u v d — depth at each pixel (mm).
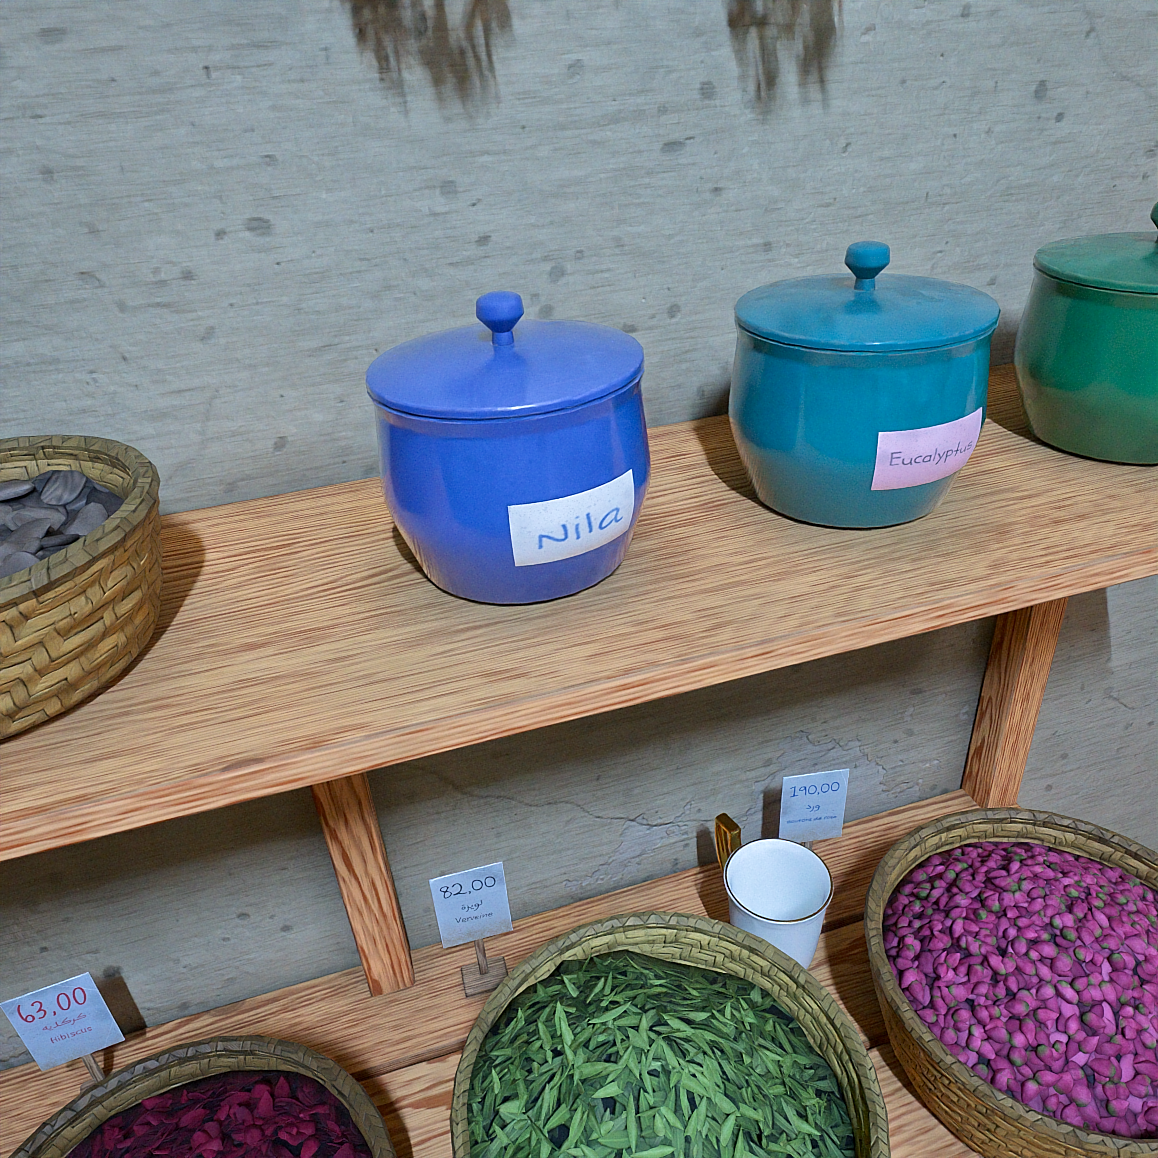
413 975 813
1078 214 680
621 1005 598
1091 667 948
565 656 428
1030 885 674
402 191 538
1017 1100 584
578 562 450
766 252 623
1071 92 631
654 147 568
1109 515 508
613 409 424
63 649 388
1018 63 610
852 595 456
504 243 569
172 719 406
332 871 779
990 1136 616
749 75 563
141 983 778
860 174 615
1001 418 631
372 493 592
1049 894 671
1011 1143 607
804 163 600
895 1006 645
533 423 402
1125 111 650
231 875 749
